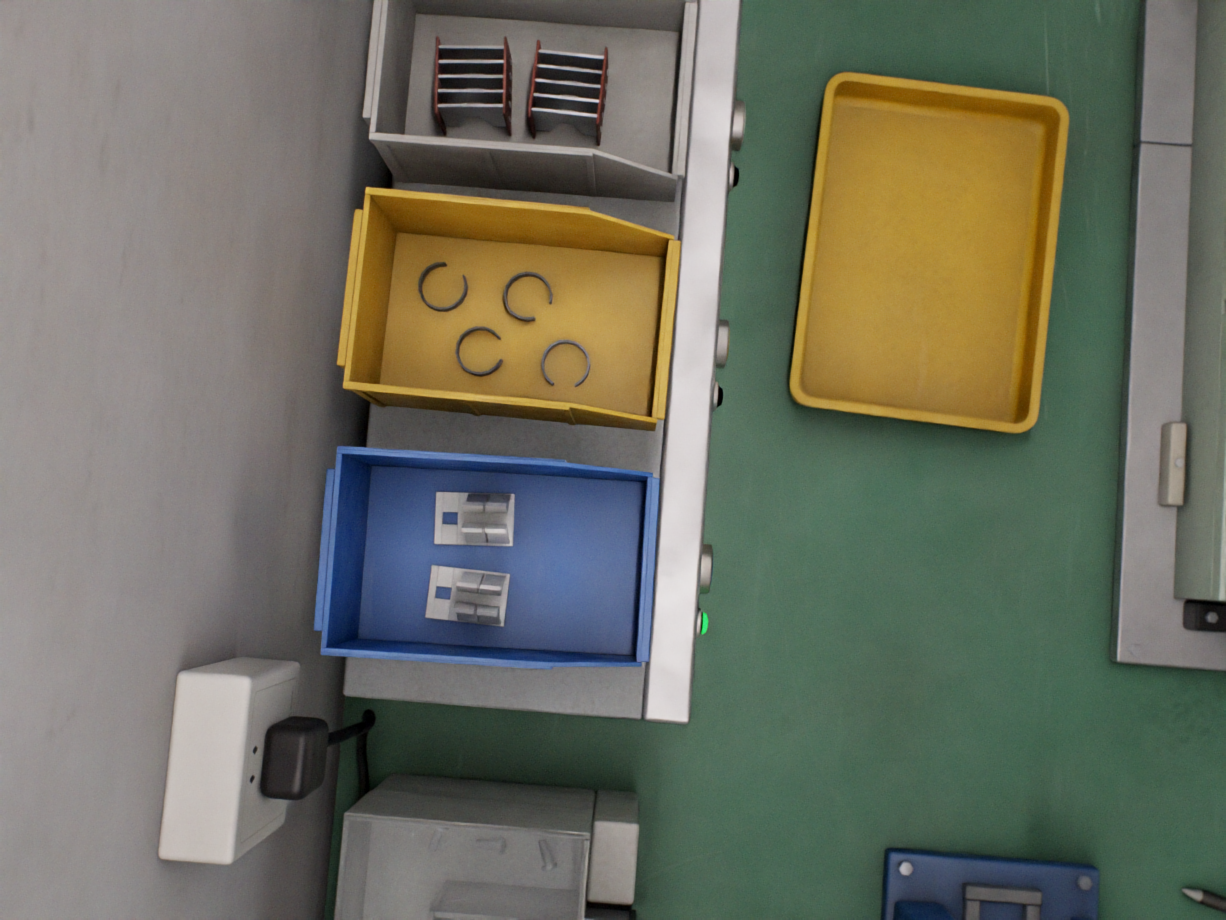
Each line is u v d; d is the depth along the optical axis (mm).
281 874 753
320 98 706
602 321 688
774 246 888
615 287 690
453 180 689
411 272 692
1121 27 899
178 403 525
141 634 504
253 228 605
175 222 506
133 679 499
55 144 401
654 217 697
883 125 891
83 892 467
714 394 699
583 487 681
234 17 556
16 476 392
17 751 407
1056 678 861
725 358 699
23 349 390
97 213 435
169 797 542
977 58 898
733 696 862
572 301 689
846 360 877
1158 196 874
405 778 834
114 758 487
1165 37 884
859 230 884
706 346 687
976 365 875
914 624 865
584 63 676
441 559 678
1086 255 885
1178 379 863
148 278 483
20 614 402
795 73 899
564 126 698
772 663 863
